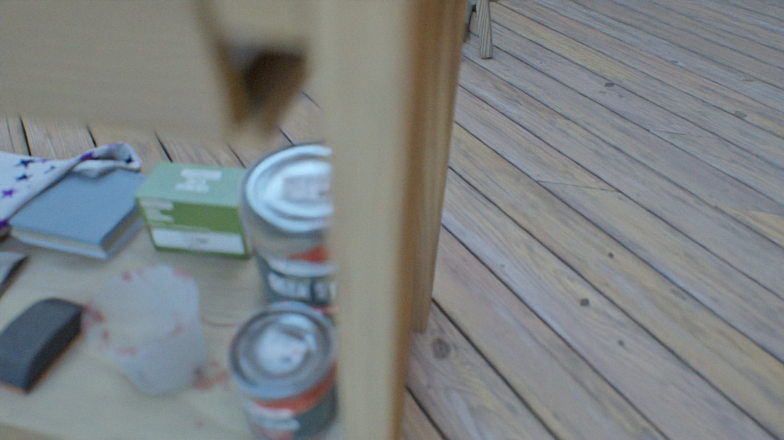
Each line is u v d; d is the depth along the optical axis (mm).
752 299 998
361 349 331
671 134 1423
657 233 1129
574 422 808
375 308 299
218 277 748
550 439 786
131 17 203
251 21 194
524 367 877
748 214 1182
